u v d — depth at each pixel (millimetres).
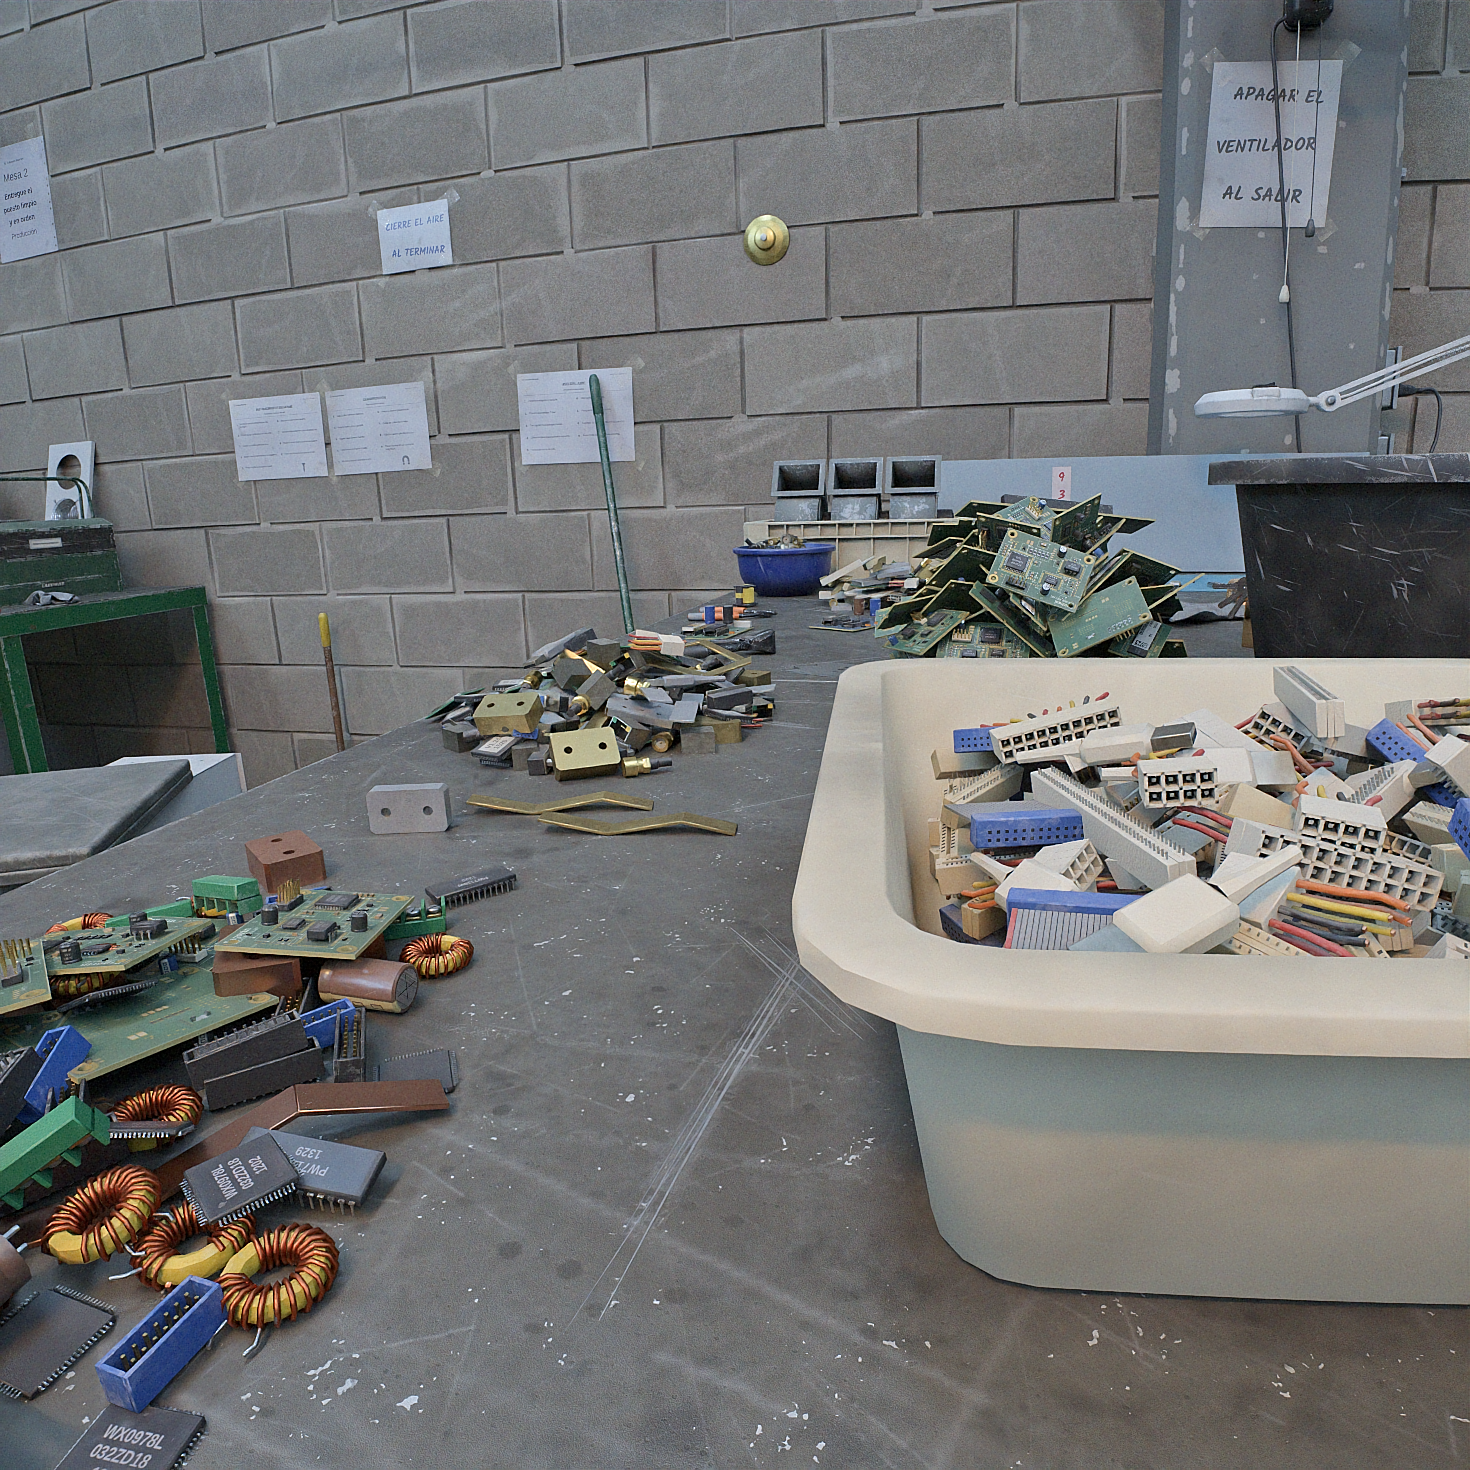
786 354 2044
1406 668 361
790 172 1944
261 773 2719
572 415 2197
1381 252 1539
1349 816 206
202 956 301
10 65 2345
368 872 406
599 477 2224
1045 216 1842
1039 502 666
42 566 2250
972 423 1982
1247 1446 145
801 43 1870
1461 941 185
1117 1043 130
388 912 322
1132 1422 151
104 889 393
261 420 2415
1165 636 614
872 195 1915
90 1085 254
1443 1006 123
